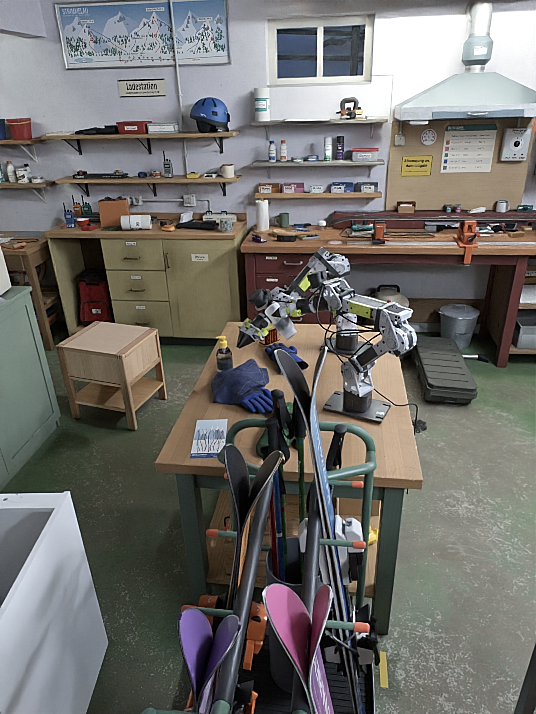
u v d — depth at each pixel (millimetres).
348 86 3479
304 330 2439
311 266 2078
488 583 2069
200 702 813
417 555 2200
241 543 886
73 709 1520
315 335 2385
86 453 2889
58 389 3531
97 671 1710
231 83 3562
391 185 3707
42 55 3639
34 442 2845
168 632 1917
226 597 1049
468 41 3123
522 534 2289
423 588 2055
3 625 1153
